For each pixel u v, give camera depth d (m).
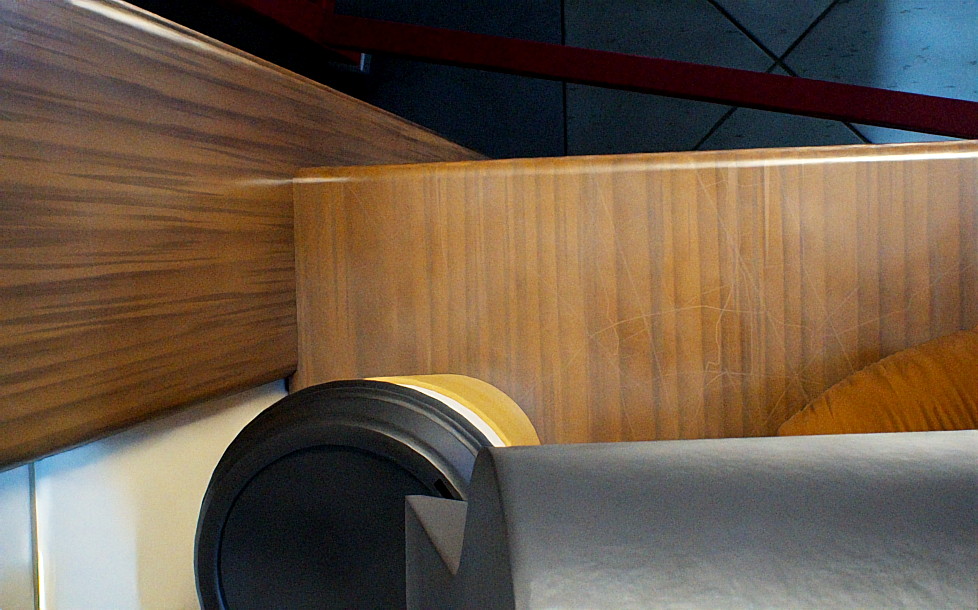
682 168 0.285
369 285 0.302
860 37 1.056
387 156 0.400
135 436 0.229
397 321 0.301
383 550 0.193
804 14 1.064
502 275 0.295
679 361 0.287
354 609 0.195
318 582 0.196
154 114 0.227
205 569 0.199
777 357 0.283
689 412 0.287
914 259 0.276
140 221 0.221
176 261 0.236
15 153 0.180
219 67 0.259
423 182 0.298
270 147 0.289
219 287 0.257
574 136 1.110
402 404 0.199
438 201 0.297
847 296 0.279
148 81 0.225
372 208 0.301
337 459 0.194
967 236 0.273
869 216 0.277
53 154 0.191
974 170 0.272
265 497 0.197
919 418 0.215
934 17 1.043
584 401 0.292
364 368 0.303
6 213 0.178
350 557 0.195
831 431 0.223
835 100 0.867
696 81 0.886
